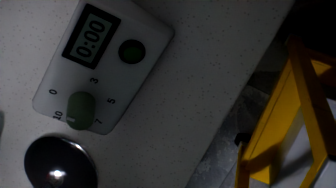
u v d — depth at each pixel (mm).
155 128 281
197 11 240
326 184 449
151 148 289
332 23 1057
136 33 220
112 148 298
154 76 265
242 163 1069
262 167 1041
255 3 229
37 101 242
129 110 281
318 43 1088
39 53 281
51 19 267
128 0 240
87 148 305
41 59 282
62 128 303
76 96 233
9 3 271
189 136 277
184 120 273
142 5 247
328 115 559
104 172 310
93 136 298
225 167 1327
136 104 277
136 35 220
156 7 245
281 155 949
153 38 223
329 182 447
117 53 226
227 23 238
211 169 1344
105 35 216
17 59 288
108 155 302
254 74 1170
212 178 1358
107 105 248
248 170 1056
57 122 302
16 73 293
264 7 229
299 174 909
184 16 243
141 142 289
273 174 959
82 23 211
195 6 239
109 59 228
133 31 219
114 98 245
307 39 1091
